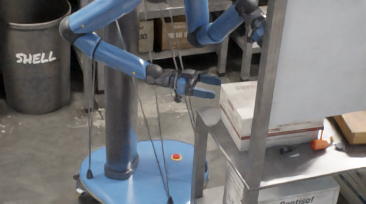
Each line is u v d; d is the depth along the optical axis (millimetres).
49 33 3391
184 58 4251
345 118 2104
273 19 1589
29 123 3570
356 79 1836
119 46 2449
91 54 2287
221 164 3344
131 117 2663
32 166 3265
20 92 3569
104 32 2447
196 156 2275
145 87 3932
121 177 2777
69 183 3169
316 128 2041
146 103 3785
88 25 2224
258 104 1732
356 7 1701
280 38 1627
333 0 1664
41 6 3693
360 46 1776
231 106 2029
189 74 2240
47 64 3484
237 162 1972
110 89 2562
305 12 1655
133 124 2706
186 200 2698
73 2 4132
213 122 2143
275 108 1793
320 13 1672
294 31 1675
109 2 2159
